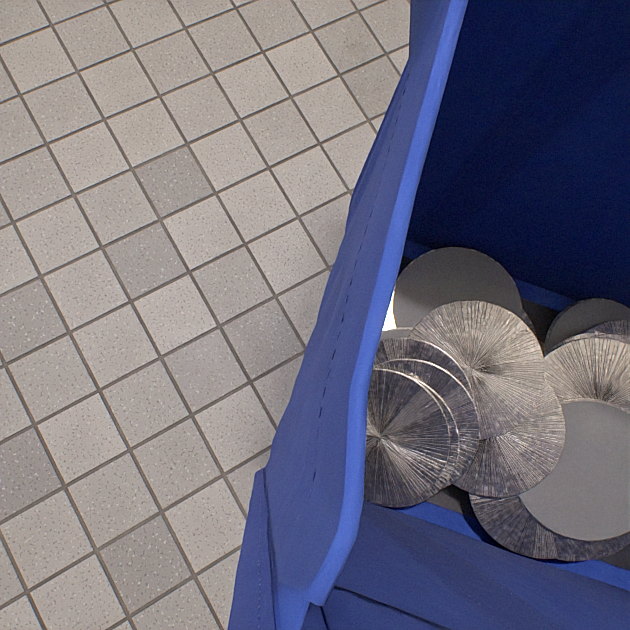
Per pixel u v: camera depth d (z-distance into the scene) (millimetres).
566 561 427
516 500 395
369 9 522
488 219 394
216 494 412
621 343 383
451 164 345
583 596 215
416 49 92
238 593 74
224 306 444
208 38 496
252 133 480
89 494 403
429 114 61
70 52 478
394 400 395
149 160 465
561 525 386
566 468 385
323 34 510
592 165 303
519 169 329
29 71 471
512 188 349
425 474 393
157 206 457
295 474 120
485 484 392
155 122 473
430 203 397
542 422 384
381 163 106
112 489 405
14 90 465
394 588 104
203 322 440
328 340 113
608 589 323
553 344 434
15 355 418
